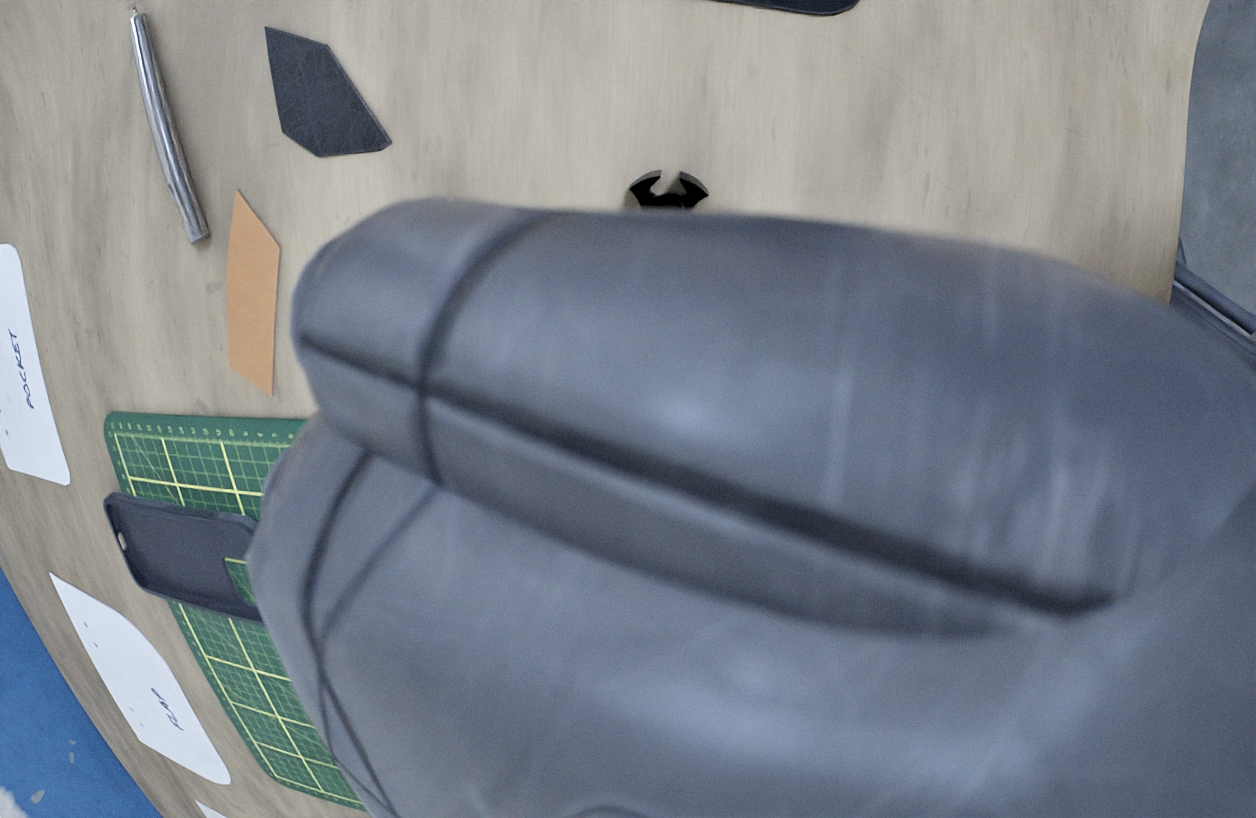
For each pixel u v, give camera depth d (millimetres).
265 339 310
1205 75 819
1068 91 225
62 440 368
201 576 380
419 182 275
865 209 258
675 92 250
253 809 539
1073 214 245
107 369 335
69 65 261
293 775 473
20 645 519
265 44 255
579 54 248
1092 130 229
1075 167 237
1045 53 220
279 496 52
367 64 256
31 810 531
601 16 241
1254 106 823
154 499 366
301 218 286
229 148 276
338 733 51
